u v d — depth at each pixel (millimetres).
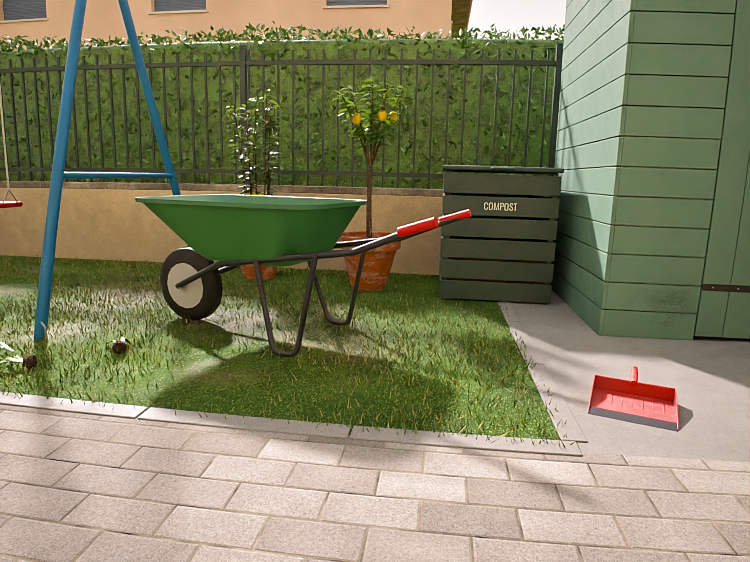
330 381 1676
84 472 1115
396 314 2523
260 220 1795
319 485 1104
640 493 1089
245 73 3571
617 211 2132
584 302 2475
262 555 889
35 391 1521
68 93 2150
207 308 2260
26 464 1133
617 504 1051
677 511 1026
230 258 1968
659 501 1060
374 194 3538
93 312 2403
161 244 3802
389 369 1795
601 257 2247
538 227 2709
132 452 1208
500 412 1477
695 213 2094
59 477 1091
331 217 1931
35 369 1650
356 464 1191
